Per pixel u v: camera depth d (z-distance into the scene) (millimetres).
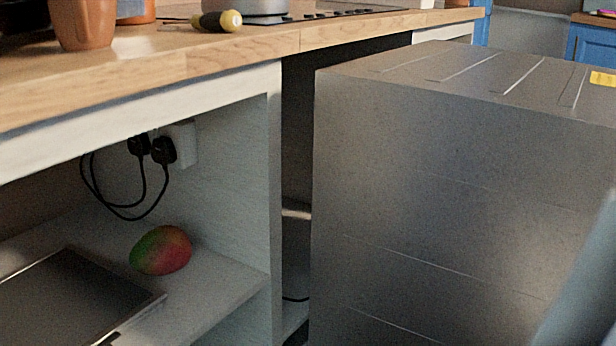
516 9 2543
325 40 791
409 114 682
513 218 649
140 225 1051
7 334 683
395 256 782
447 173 682
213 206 922
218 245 957
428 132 676
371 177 756
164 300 818
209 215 939
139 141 877
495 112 613
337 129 758
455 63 855
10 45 614
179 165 871
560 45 2529
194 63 559
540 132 589
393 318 833
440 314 775
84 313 747
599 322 180
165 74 526
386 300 827
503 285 693
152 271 838
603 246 163
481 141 638
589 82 785
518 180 627
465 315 748
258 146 804
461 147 657
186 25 758
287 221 1477
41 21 564
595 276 169
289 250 1329
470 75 760
